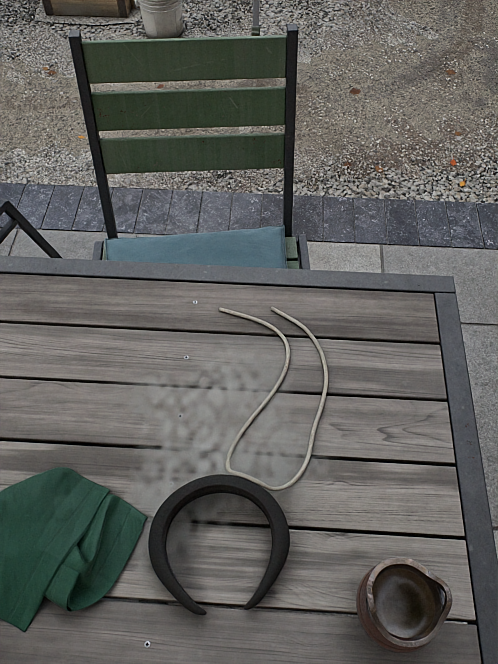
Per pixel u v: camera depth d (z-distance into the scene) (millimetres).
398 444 781
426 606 651
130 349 862
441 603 607
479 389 1653
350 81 2407
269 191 2080
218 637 659
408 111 2305
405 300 907
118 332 878
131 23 2650
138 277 933
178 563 701
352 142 2211
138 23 2650
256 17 2425
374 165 2146
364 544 712
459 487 752
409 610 653
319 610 675
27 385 830
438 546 711
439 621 598
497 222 1990
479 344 1732
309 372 840
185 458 772
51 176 2119
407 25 2627
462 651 651
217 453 774
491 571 695
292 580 691
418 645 590
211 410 808
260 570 697
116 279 931
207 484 710
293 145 1229
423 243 1941
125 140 1212
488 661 645
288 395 820
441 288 919
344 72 2442
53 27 2624
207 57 1116
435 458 770
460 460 769
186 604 662
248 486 712
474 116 2287
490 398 1638
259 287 921
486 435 1579
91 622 668
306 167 2139
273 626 665
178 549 710
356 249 1928
